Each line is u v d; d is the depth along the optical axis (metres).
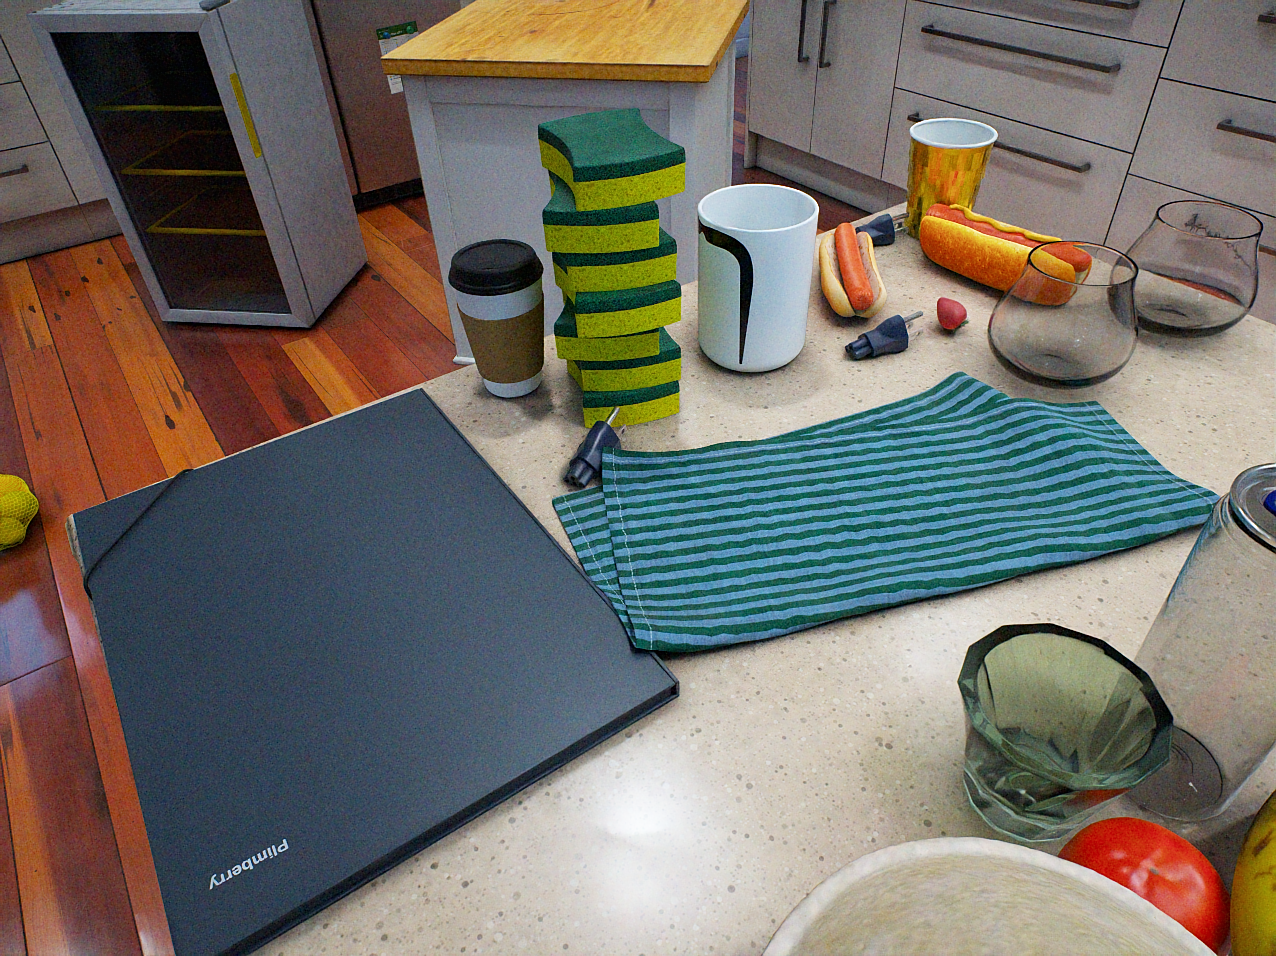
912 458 0.570
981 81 2.457
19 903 1.270
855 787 0.393
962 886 0.241
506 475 0.577
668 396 0.611
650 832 0.380
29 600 1.746
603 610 0.464
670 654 0.456
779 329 0.632
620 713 0.414
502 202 1.981
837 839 0.375
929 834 0.375
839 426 0.602
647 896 0.359
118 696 0.432
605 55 1.749
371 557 0.503
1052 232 2.460
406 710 0.419
